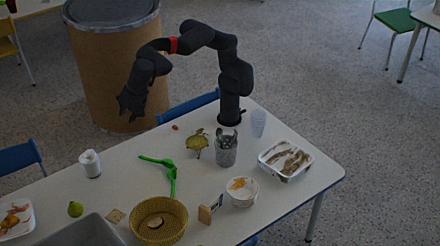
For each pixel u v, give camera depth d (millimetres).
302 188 2049
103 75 2828
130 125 3139
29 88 3584
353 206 2749
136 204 1978
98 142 3142
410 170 2965
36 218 1919
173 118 2421
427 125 3290
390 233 2606
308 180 2084
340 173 2116
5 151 2172
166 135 2297
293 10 4535
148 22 2695
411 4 4662
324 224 2652
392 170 2965
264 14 4470
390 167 2984
